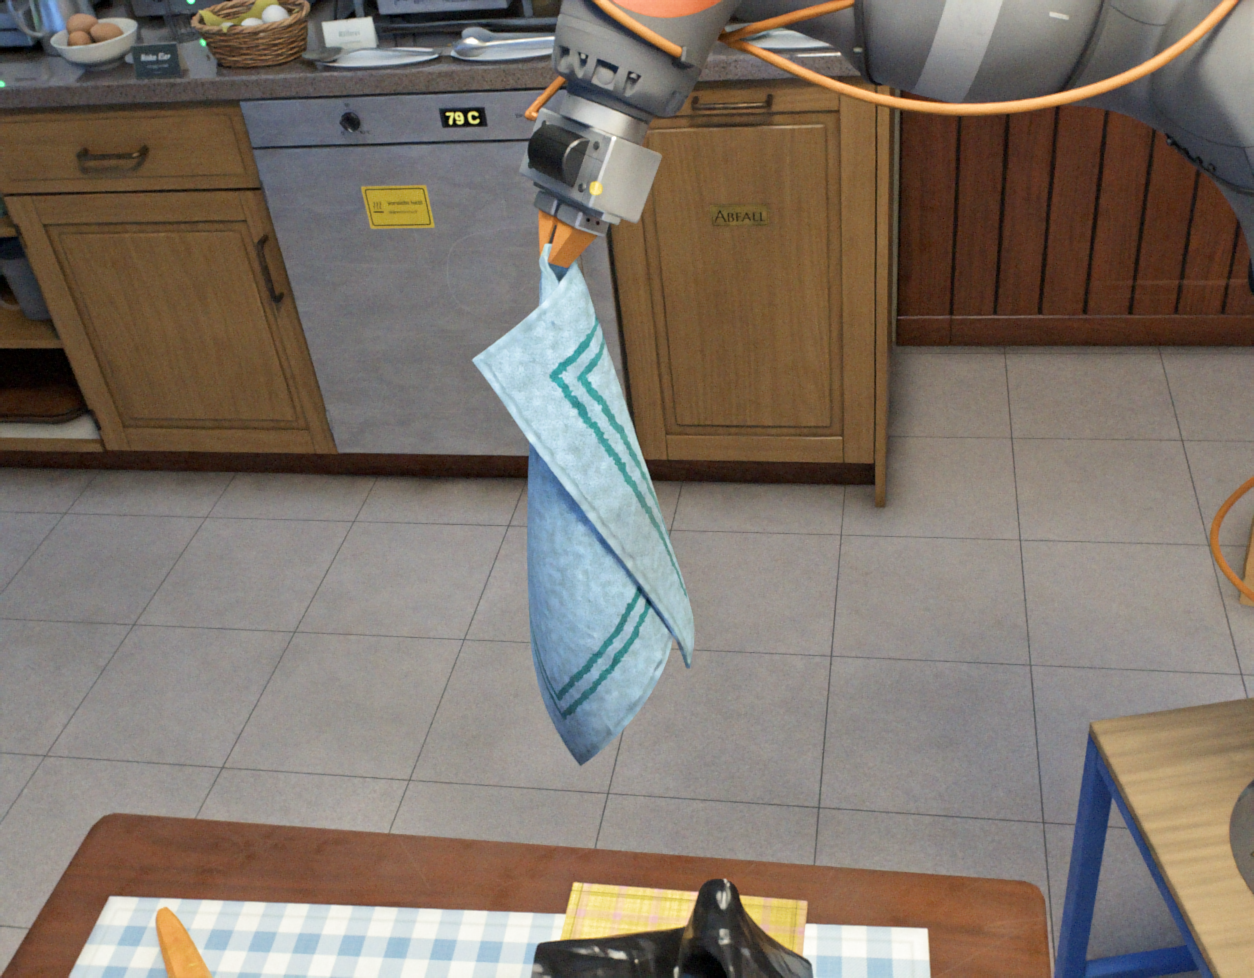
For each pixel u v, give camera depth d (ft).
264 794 7.183
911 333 10.030
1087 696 7.146
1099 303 9.644
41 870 6.922
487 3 7.467
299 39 7.565
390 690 7.720
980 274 9.665
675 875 3.507
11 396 9.940
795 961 3.188
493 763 7.194
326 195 7.814
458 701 7.593
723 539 8.505
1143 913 6.076
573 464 3.281
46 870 6.919
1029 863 6.349
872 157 7.205
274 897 3.581
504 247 7.823
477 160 7.517
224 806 7.144
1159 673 7.225
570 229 3.036
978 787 6.737
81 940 3.533
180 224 8.232
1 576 8.964
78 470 9.904
